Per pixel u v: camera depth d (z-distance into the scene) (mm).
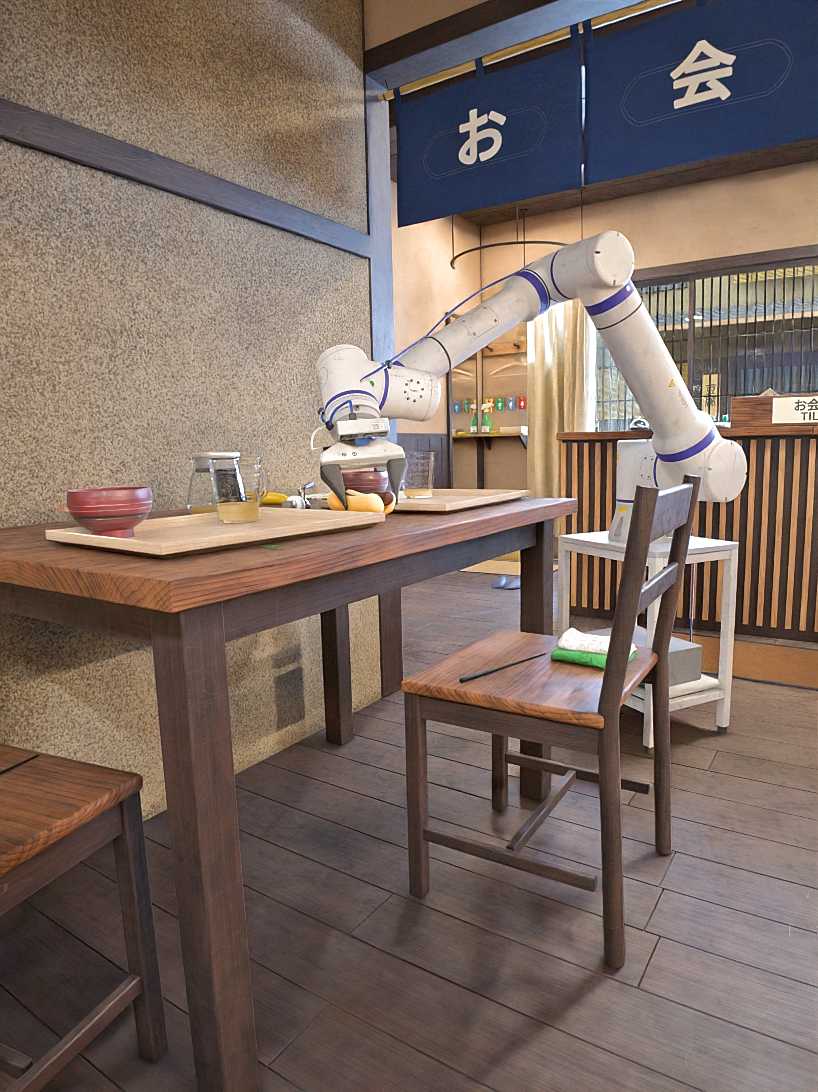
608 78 1699
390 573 1061
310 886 1300
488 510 1311
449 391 4792
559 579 2118
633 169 1698
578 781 1688
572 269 1517
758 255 4080
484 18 1791
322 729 2053
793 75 1473
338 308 2000
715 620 2970
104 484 1419
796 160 3854
